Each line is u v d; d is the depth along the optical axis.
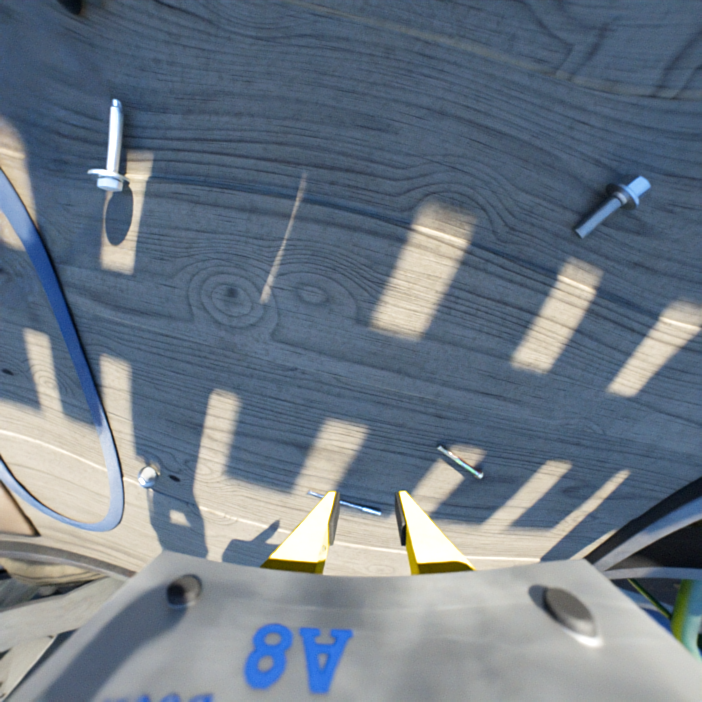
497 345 0.234
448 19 0.145
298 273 0.223
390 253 0.212
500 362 0.240
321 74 0.165
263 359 0.258
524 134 0.169
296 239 0.213
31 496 0.432
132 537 0.447
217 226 0.212
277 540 0.378
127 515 0.408
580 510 0.323
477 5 0.142
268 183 0.200
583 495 0.310
